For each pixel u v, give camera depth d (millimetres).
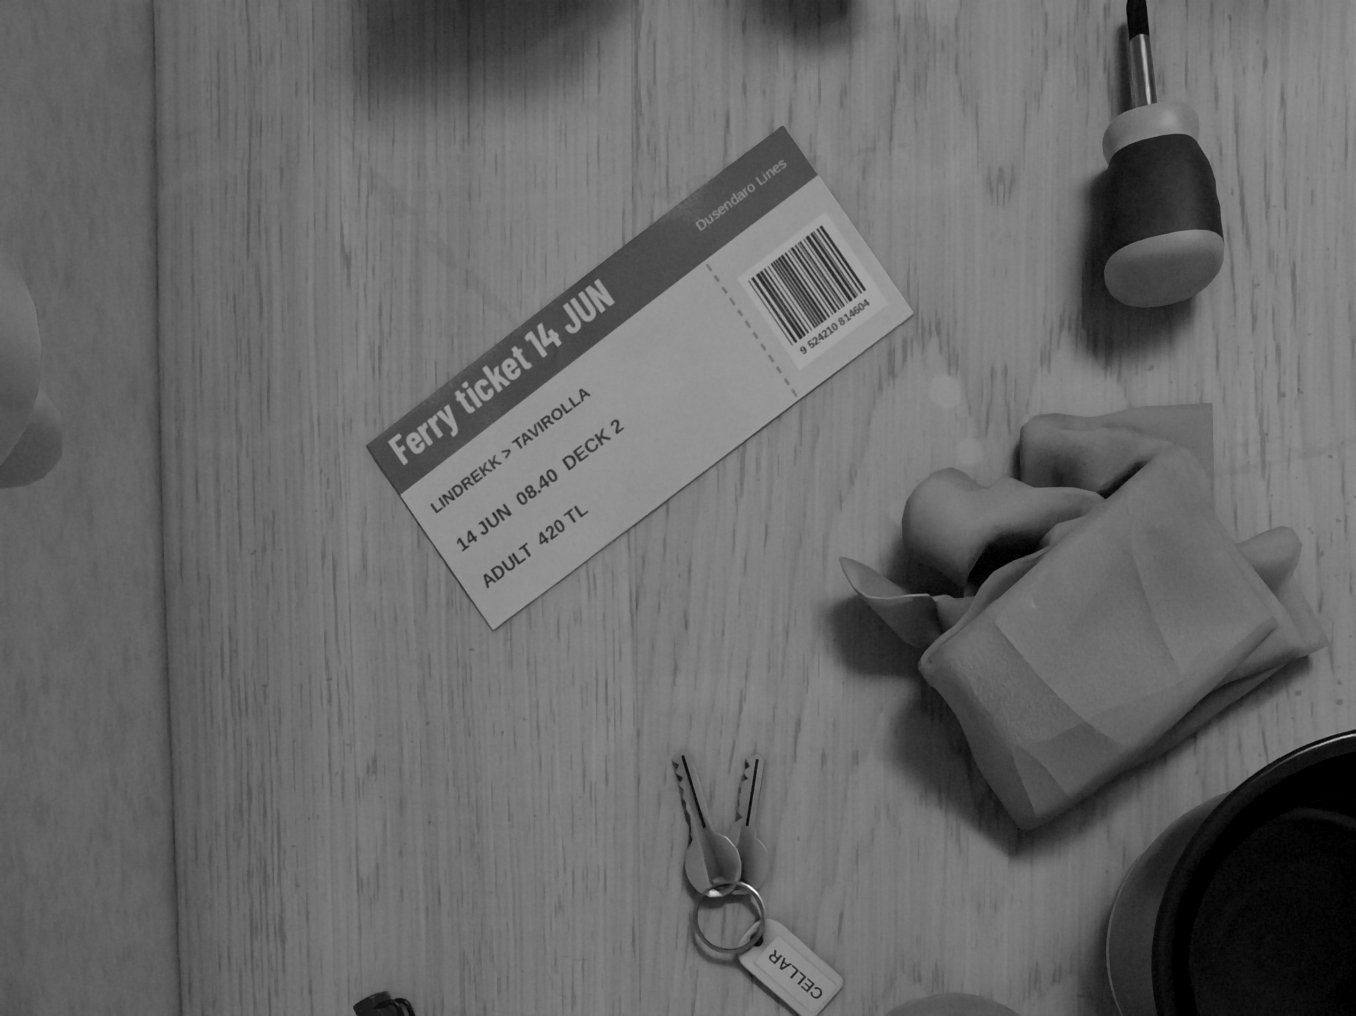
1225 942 411
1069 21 419
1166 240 390
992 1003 364
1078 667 397
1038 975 443
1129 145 397
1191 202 389
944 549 409
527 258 442
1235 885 409
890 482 436
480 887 460
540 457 445
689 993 455
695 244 435
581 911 457
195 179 451
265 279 451
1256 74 415
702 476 442
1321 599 425
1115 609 396
